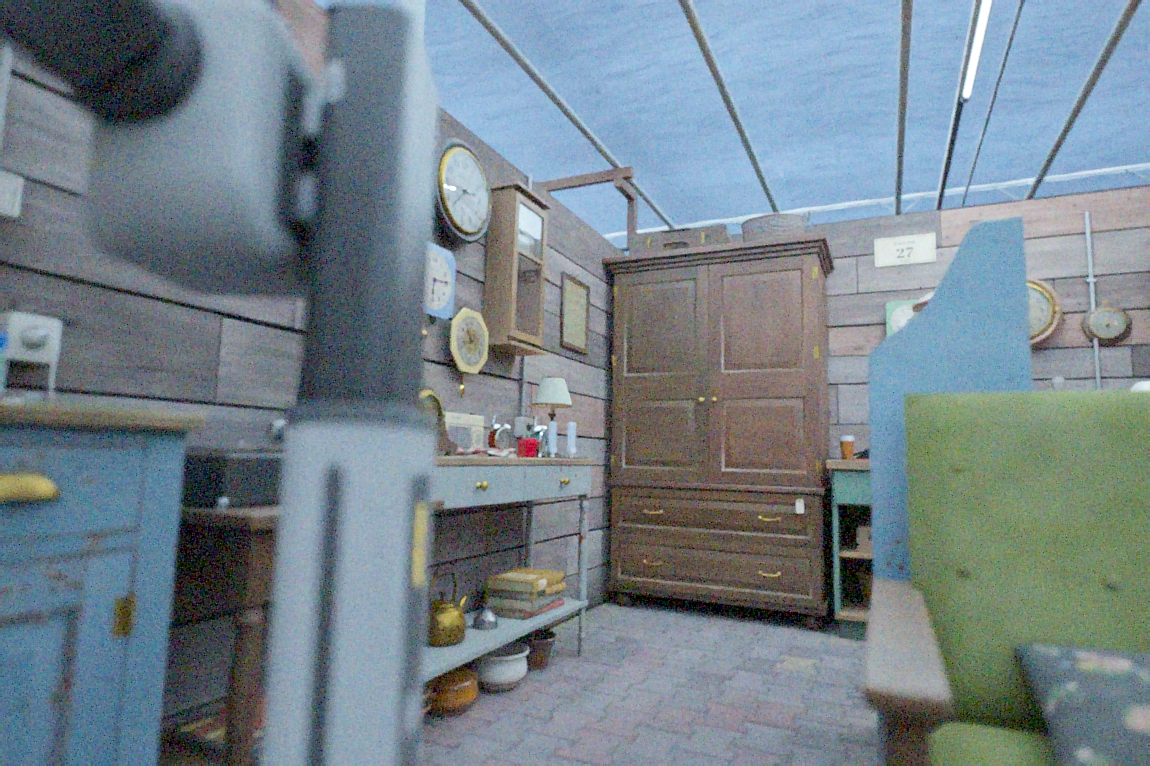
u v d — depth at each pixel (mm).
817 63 3529
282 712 537
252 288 709
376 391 586
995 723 1066
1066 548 1092
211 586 1555
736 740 1926
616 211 5721
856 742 1939
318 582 547
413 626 636
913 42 3335
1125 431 1112
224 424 1596
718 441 3436
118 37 480
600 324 3750
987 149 4449
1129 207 3228
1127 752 782
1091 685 891
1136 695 851
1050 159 3961
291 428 570
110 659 914
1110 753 787
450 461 1866
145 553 961
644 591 3523
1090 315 3225
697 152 4583
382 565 560
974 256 1375
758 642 2964
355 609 547
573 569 3334
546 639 2623
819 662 2695
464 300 2532
